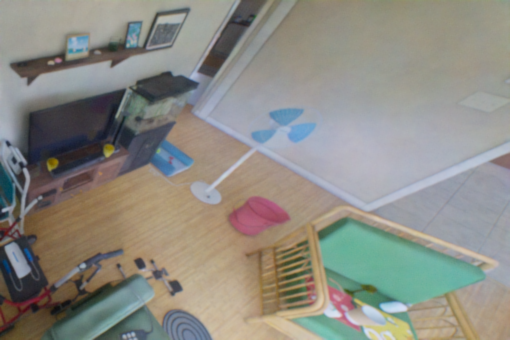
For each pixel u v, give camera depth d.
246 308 1.780
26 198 2.018
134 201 2.486
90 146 2.275
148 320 1.306
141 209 2.414
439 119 1.929
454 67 1.811
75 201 2.473
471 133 1.830
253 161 2.967
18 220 1.489
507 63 1.644
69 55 1.480
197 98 3.850
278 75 2.720
